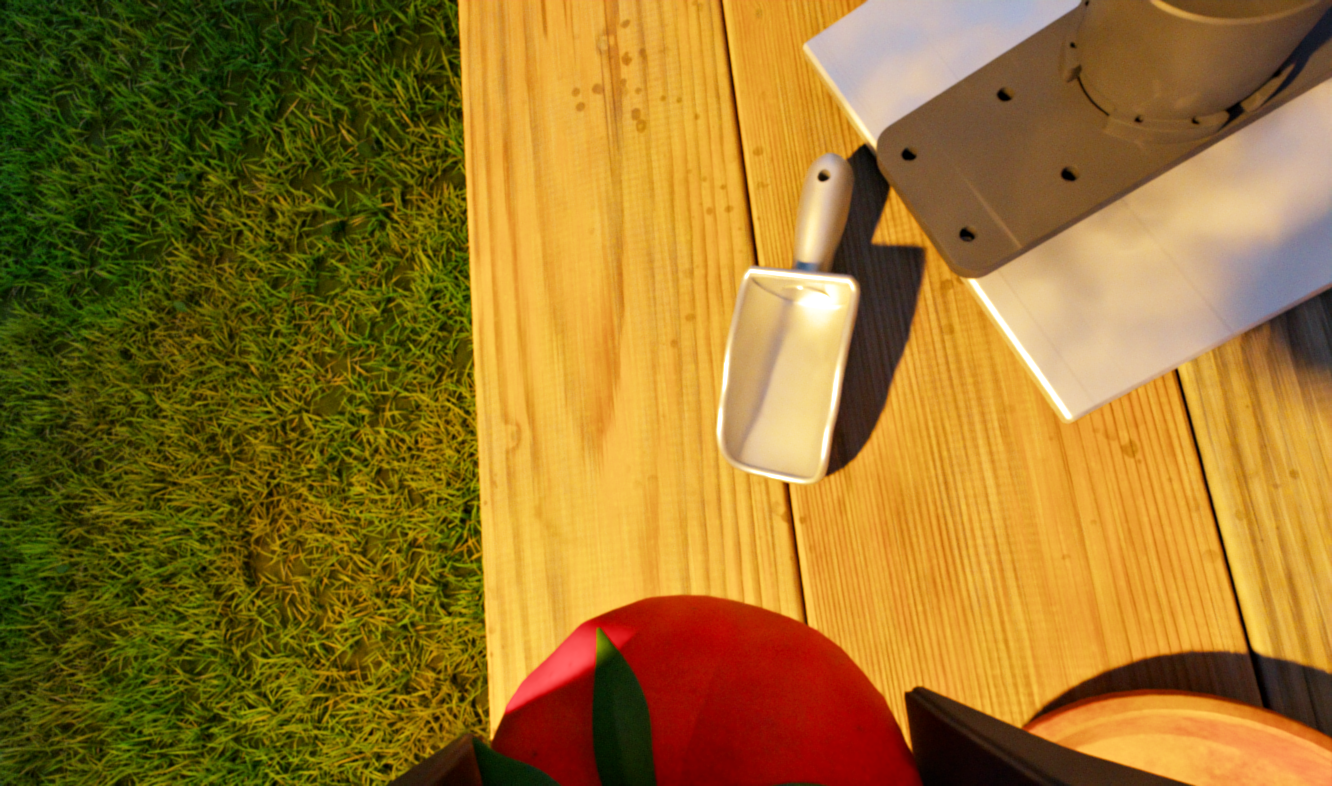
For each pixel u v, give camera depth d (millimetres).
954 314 274
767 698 73
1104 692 238
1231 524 235
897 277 283
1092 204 246
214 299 1432
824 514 276
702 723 73
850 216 294
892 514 268
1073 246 255
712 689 75
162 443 1407
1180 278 243
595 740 73
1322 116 238
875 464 273
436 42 1368
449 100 1333
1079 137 252
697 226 314
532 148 349
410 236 1297
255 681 1214
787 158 307
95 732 1307
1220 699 210
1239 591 233
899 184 269
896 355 278
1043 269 257
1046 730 221
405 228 1292
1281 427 236
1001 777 66
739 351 279
